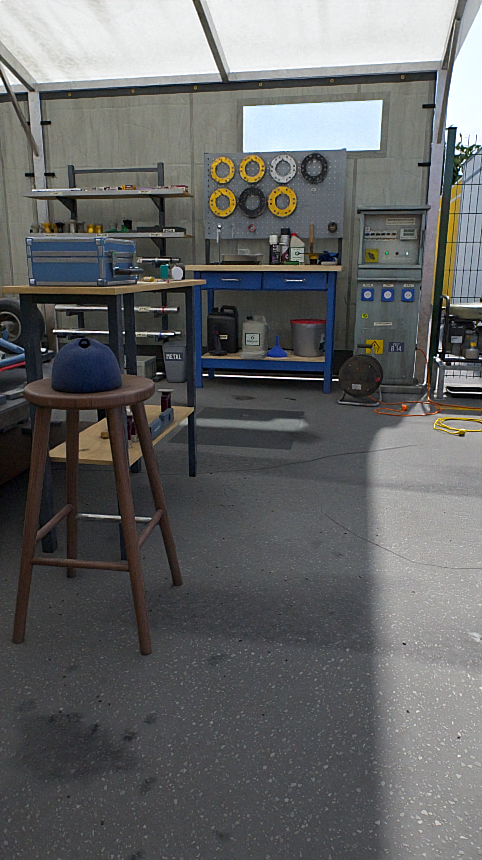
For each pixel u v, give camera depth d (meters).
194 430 2.606
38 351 1.798
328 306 4.246
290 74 4.380
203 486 2.549
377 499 2.412
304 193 4.497
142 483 2.582
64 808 1.036
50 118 4.802
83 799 1.054
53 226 4.811
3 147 4.947
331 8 3.735
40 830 0.996
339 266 4.108
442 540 2.053
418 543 2.031
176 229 4.484
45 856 0.952
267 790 1.073
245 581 1.783
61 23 4.014
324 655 1.445
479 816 1.023
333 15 3.798
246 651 1.459
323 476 2.674
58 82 4.700
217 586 1.755
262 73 4.413
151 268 4.968
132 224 4.911
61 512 1.636
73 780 1.093
